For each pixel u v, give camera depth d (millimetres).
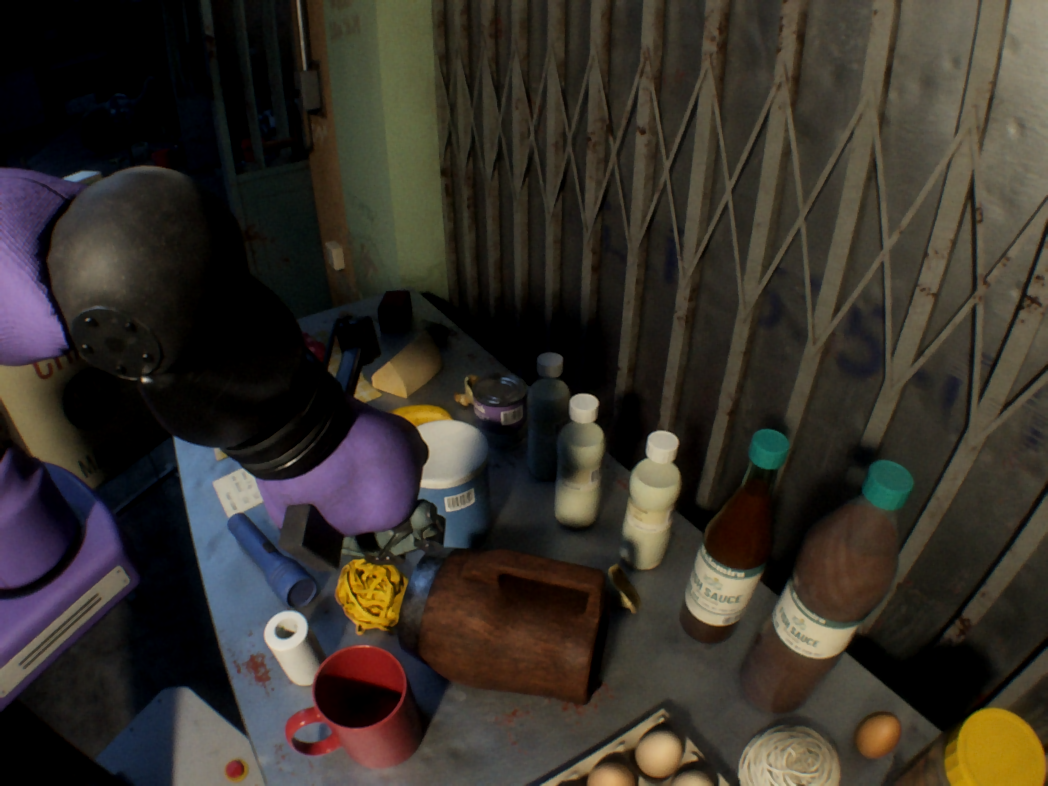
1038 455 442
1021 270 417
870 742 411
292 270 2020
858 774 417
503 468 786
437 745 468
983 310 461
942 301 497
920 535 562
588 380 1068
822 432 678
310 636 493
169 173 170
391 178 1246
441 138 1228
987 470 496
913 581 607
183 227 161
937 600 580
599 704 504
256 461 224
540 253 1092
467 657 452
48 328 148
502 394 799
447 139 1233
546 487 755
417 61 1143
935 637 591
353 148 1395
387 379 915
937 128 442
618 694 512
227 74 5709
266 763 437
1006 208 412
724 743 462
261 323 218
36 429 1133
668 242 805
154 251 153
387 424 268
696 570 525
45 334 149
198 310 169
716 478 854
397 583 594
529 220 1087
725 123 651
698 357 829
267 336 217
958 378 503
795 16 497
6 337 148
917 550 570
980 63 368
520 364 1249
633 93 725
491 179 1111
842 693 490
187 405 181
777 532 793
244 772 825
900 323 545
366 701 499
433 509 281
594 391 1089
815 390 661
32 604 476
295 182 1876
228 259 177
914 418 560
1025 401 444
